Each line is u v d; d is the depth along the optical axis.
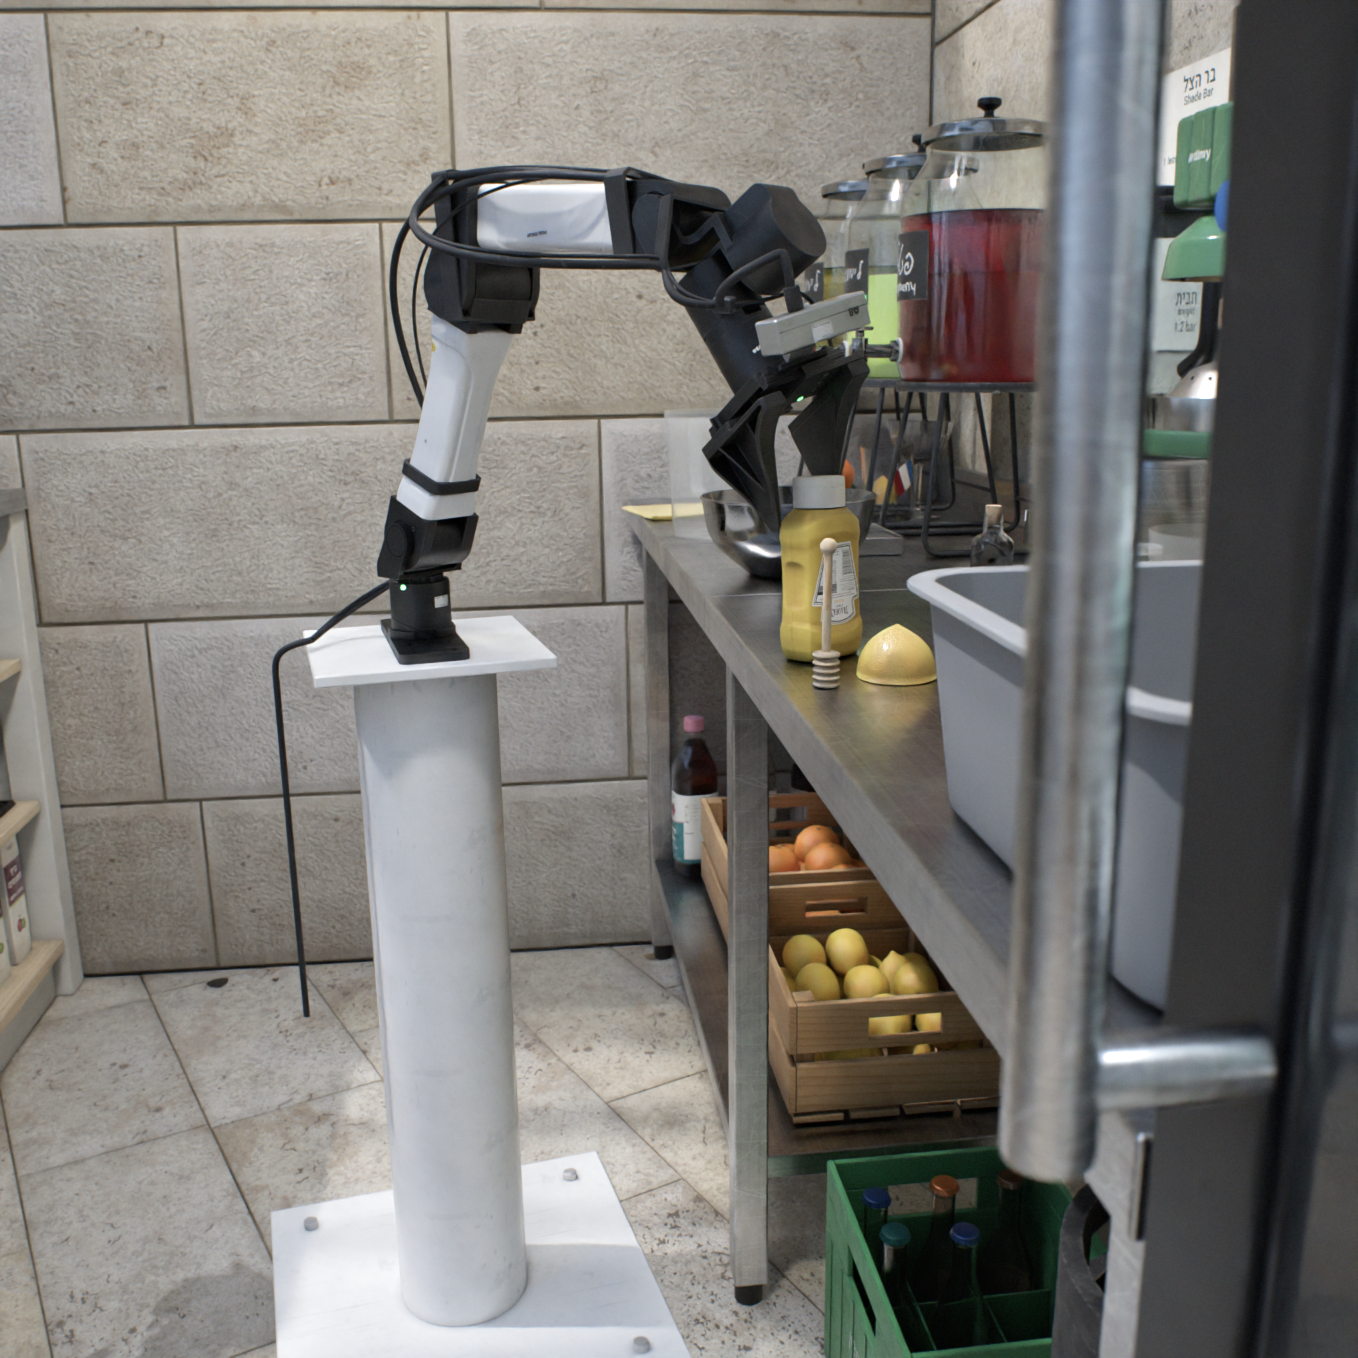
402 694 1.337
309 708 2.365
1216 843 0.321
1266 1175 0.309
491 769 1.404
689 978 1.957
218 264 2.175
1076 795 0.274
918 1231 1.449
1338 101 0.259
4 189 2.110
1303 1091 0.298
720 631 1.268
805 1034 1.546
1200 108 1.371
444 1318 1.511
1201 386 0.873
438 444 1.286
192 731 2.350
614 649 2.404
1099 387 0.255
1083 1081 0.290
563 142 2.194
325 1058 2.136
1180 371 1.111
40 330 2.167
